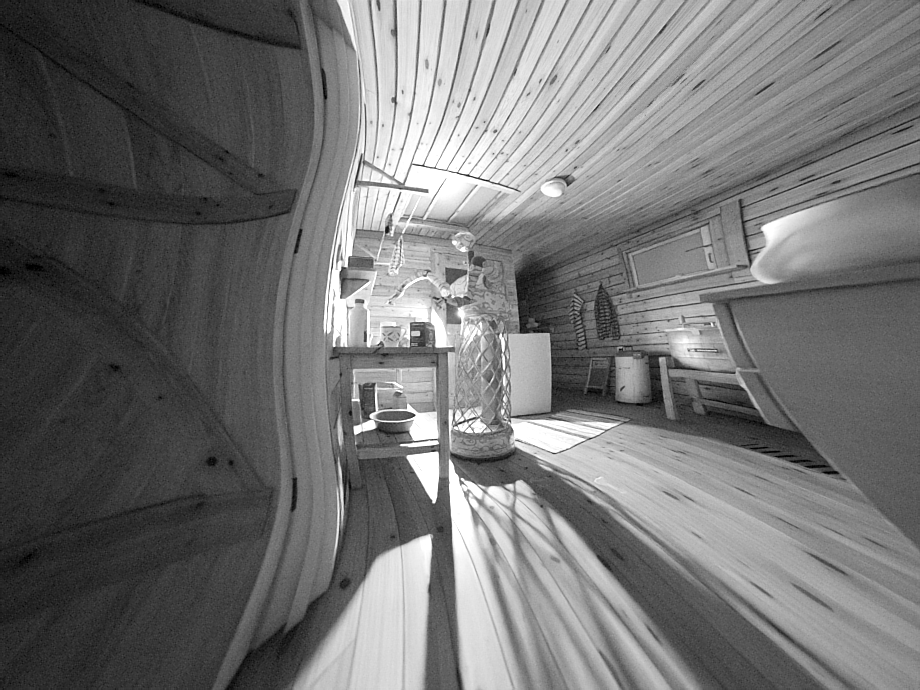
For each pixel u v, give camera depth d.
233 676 0.444
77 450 0.485
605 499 0.705
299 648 0.443
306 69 0.628
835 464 0.446
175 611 0.431
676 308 1.793
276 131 0.605
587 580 0.505
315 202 0.614
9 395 0.510
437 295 2.502
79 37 0.641
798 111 1.260
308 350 0.552
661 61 0.945
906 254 0.427
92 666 0.431
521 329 4.209
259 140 0.603
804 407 0.450
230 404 0.482
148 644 0.428
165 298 0.537
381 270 2.337
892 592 0.666
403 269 2.415
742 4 0.905
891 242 0.430
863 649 0.553
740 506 0.773
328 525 0.498
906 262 0.429
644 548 0.582
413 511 0.683
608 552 0.557
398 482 0.895
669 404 1.418
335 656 0.429
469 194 1.838
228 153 0.589
